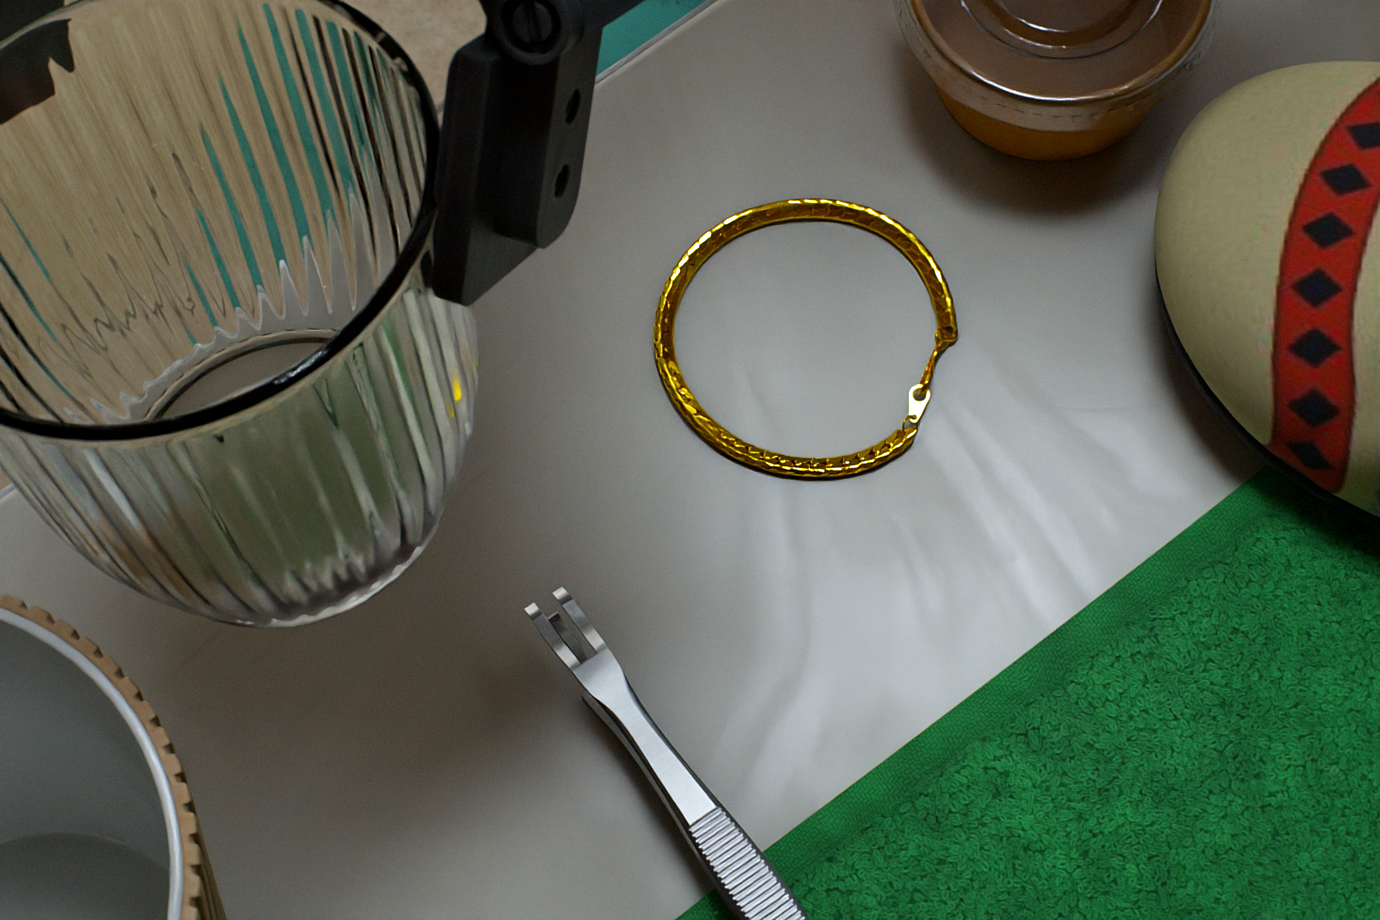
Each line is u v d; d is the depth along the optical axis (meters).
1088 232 0.579
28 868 0.538
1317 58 0.591
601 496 0.564
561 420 0.570
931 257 0.576
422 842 0.540
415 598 0.558
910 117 0.591
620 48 1.581
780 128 0.591
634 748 0.530
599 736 0.546
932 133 0.589
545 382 0.573
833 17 0.600
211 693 0.553
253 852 0.541
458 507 0.564
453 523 0.563
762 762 0.543
